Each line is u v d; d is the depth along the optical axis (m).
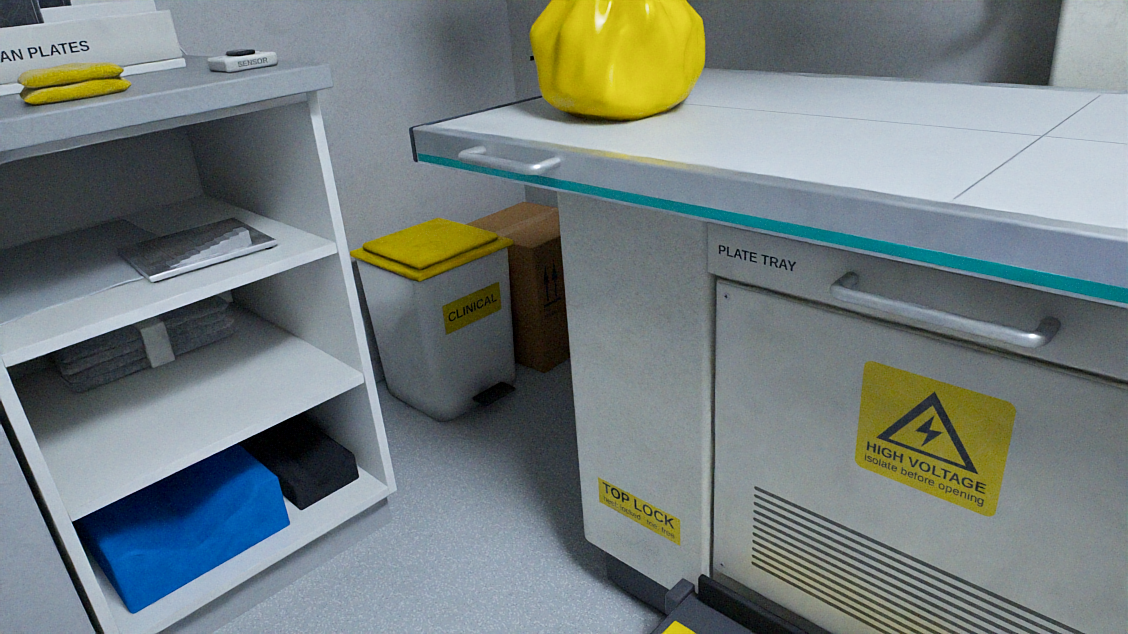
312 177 1.236
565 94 1.048
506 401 1.934
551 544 1.450
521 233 2.007
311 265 1.355
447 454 1.743
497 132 1.059
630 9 0.994
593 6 1.003
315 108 1.172
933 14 1.351
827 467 0.885
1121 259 0.552
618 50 0.999
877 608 0.904
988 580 0.788
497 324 1.894
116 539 1.204
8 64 1.082
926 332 0.751
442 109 2.020
